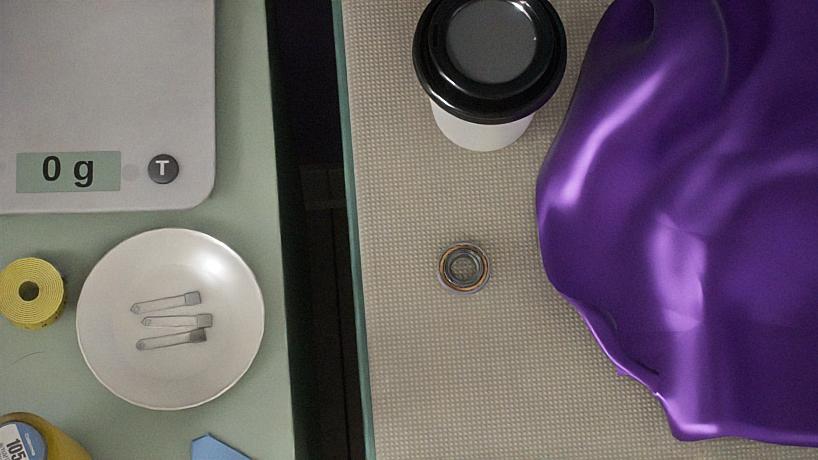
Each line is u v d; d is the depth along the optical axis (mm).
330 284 2057
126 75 1207
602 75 1179
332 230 2073
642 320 1164
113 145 1196
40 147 1195
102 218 1203
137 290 1189
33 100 1203
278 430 1171
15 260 1196
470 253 1172
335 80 1741
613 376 1161
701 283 1150
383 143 1195
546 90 1100
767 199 1158
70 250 1198
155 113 1201
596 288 1168
